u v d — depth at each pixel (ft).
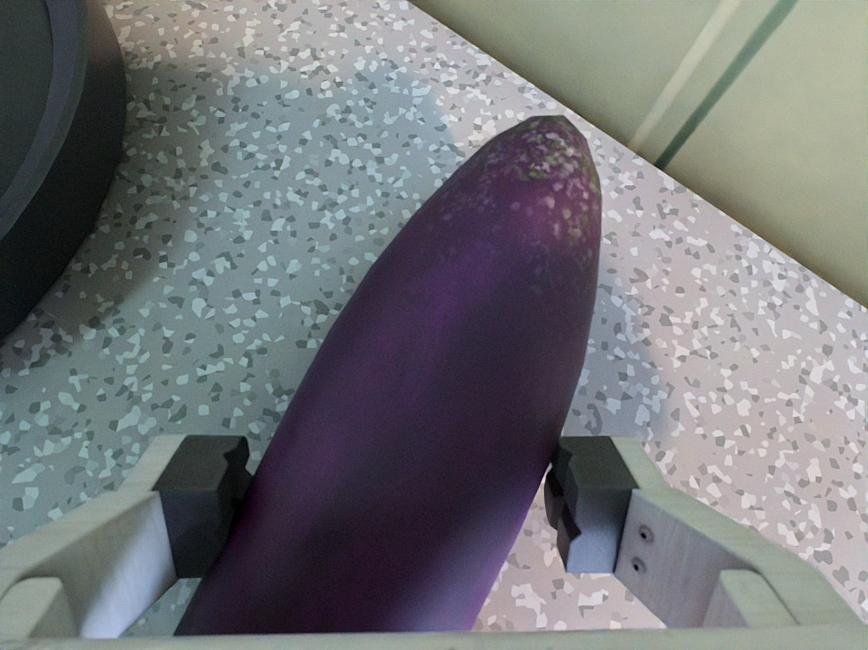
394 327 0.293
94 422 0.402
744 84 0.442
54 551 0.227
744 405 0.445
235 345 0.428
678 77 0.474
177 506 0.273
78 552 0.236
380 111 0.509
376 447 0.273
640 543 0.281
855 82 0.391
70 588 0.236
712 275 0.481
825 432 0.443
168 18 0.525
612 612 0.388
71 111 0.400
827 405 0.450
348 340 0.305
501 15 0.543
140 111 0.490
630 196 0.501
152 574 0.274
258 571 0.262
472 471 0.276
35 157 0.392
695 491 0.419
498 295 0.288
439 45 0.540
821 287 0.485
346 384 0.291
